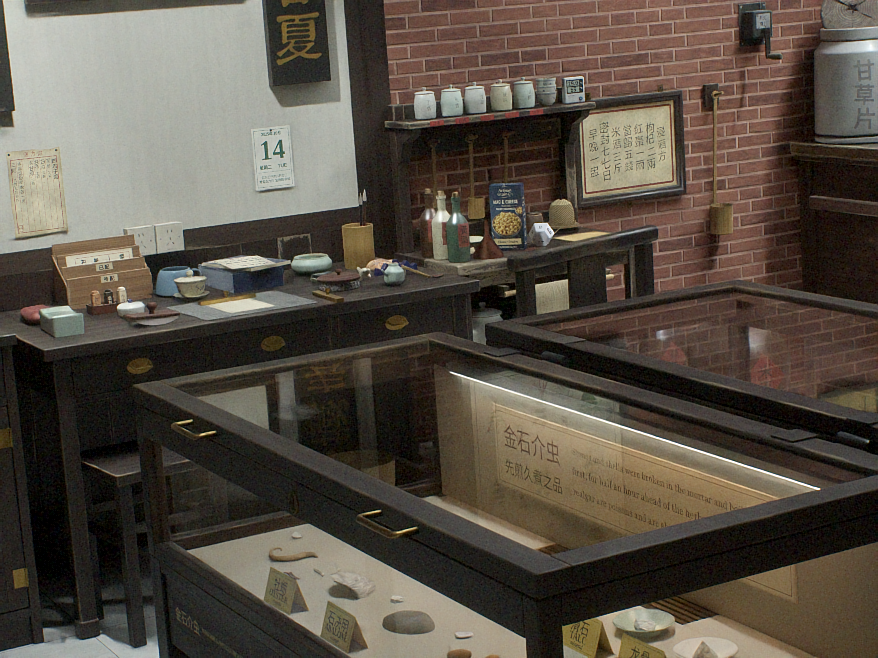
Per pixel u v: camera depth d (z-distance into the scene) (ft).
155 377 16.181
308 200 19.012
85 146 17.779
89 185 17.850
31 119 17.487
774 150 21.910
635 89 20.818
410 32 19.328
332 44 18.908
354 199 19.270
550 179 20.426
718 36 21.284
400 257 19.445
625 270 19.598
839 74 21.101
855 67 21.011
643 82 20.859
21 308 17.690
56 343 15.775
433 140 19.399
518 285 14.340
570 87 19.901
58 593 17.462
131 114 17.961
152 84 18.024
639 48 20.771
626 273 19.590
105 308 17.046
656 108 20.963
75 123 17.700
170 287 17.670
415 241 19.604
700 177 21.430
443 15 19.495
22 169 17.494
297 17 18.549
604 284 14.968
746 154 21.714
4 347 15.639
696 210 21.469
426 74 19.494
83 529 16.032
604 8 20.469
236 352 16.528
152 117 18.069
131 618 15.825
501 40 19.882
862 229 21.248
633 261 19.519
